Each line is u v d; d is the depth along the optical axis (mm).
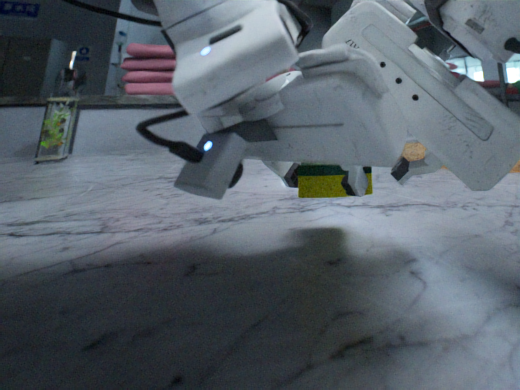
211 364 153
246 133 184
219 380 145
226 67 131
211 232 305
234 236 296
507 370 149
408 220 331
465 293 208
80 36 4509
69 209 371
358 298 203
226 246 276
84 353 161
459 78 260
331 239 288
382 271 235
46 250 270
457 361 154
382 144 172
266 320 184
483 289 212
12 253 266
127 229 313
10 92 3727
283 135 218
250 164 616
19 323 182
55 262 250
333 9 11496
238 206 377
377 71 169
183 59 149
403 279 224
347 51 172
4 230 312
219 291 211
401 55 250
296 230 308
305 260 251
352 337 170
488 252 262
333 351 161
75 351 162
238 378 146
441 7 221
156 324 181
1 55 3766
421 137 239
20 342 168
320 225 320
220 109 224
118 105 862
